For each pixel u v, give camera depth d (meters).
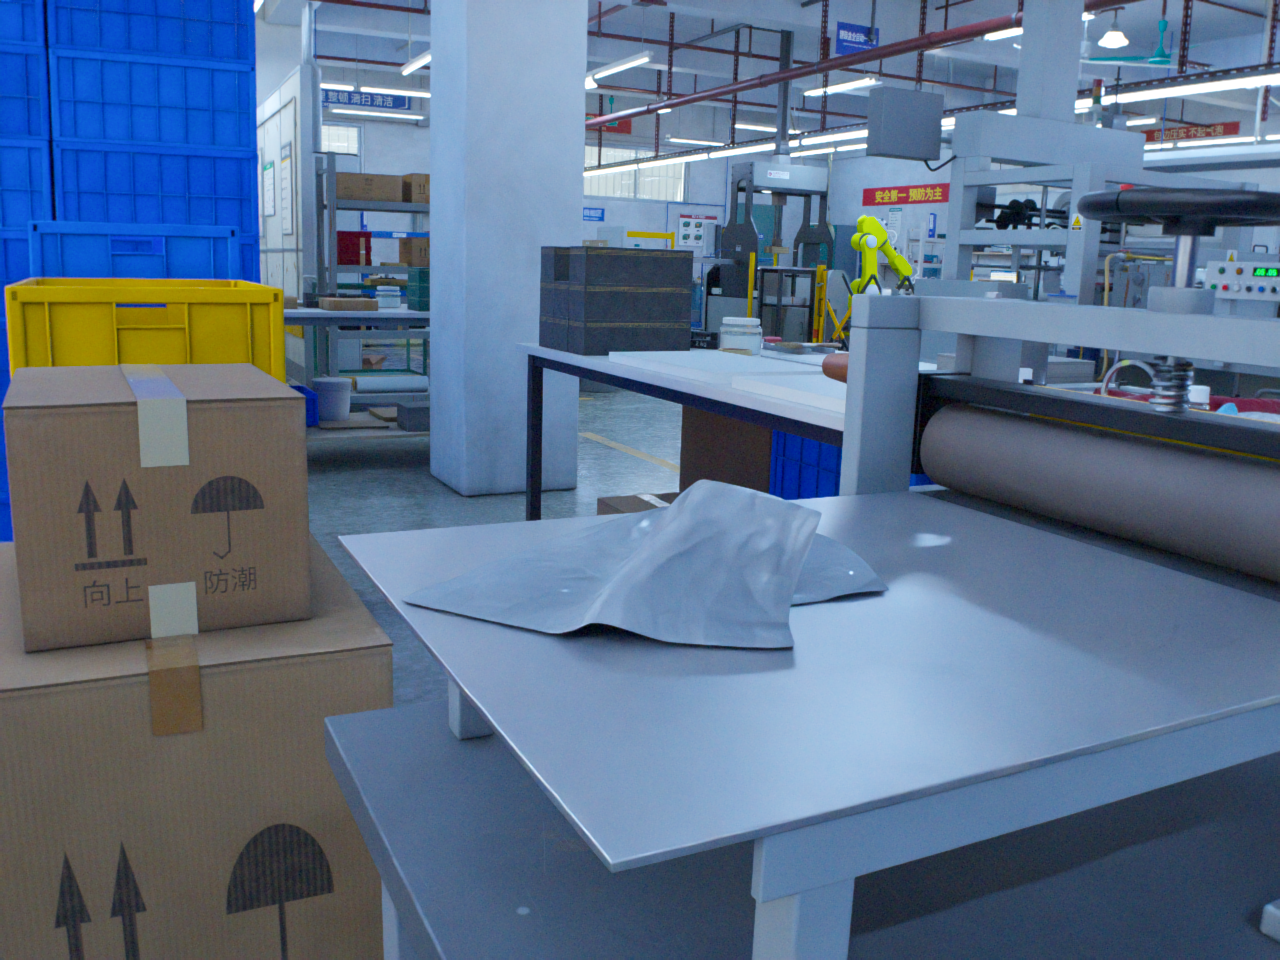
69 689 1.031
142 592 1.137
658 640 0.505
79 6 3.110
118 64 3.187
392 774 0.658
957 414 0.846
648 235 14.153
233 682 1.101
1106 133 5.582
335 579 1.393
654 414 7.627
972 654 0.499
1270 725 0.463
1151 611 0.572
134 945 1.103
